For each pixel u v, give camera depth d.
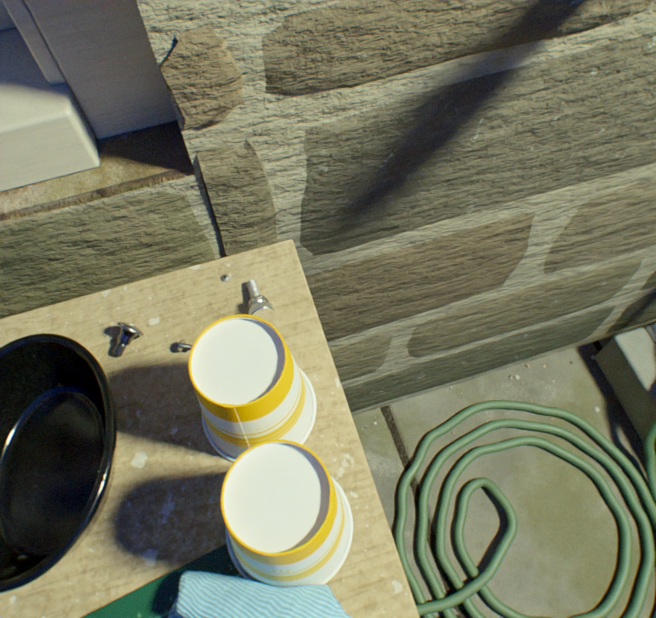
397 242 0.640
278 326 0.438
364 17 0.380
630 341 1.093
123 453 0.397
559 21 0.431
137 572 0.362
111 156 0.472
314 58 0.395
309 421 0.399
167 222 0.494
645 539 1.020
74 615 0.352
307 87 0.415
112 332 0.441
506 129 0.520
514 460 1.107
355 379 0.980
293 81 0.406
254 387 0.326
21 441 0.398
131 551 0.368
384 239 0.626
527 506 1.067
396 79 0.437
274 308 0.445
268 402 0.325
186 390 0.417
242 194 0.489
